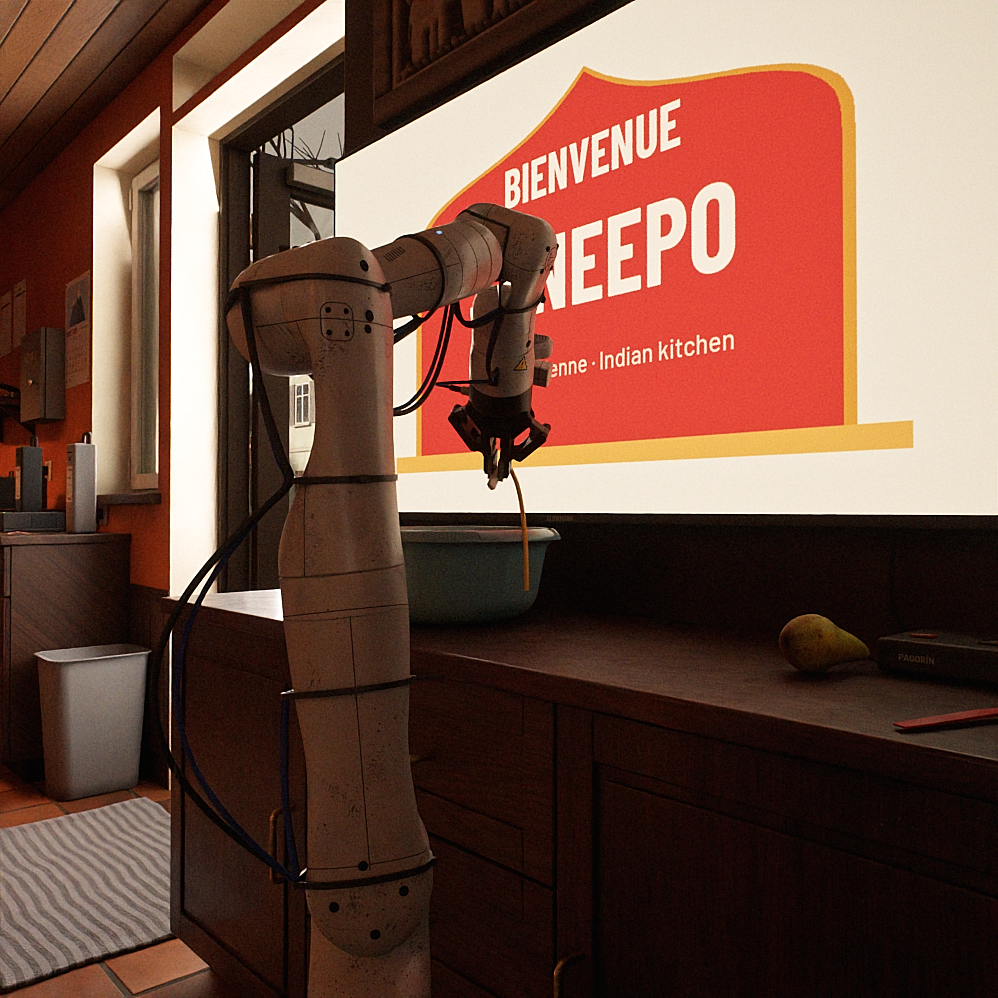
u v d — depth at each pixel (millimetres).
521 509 1197
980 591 993
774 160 1122
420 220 1680
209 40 2653
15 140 3491
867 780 657
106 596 2925
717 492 1181
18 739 2746
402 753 628
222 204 2827
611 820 843
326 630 613
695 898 771
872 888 654
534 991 917
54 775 2619
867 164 1032
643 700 795
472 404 1038
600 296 1339
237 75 2418
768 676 867
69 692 2595
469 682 977
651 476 1264
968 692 792
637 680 847
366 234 1818
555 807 901
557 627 1224
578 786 873
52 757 2627
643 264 1278
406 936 621
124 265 3372
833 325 1061
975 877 606
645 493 1271
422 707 1064
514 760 951
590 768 862
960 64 956
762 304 1133
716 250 1186
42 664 2663
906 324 997
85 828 2372
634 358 1289
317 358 608
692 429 1212
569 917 881
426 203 1666
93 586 2898
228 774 1458
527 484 1454
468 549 1189
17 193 4079
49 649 2807
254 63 2353
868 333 1029
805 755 678
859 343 1037
